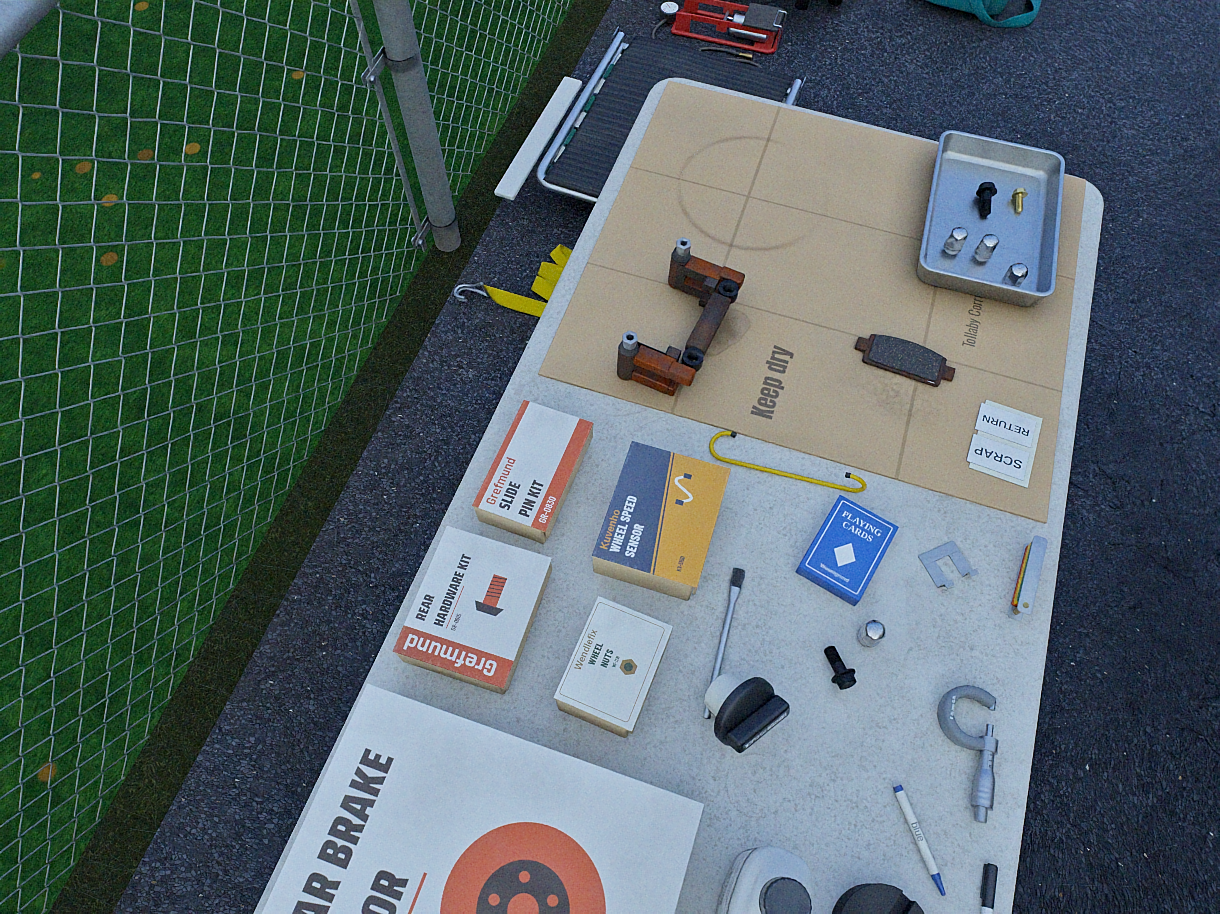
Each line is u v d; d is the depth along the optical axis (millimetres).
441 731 716
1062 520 876
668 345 964
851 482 892
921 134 2143
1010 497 881
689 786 758
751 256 1021
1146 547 1649
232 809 1433
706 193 1066
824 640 817
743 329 974
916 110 2181
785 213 1052
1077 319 987
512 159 2104
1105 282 1937
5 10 810
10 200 907
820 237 1035
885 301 992
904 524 871
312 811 687
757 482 892
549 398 937
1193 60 2273
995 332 973
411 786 696
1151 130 2154
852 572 827
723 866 729
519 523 832
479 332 1869
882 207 1057
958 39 2304
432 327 1875
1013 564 852
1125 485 1709
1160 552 1645
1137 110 2186
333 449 1742
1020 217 1045
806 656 811
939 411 926
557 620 825
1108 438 1756
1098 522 1673
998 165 1082
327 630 1571
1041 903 1374
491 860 672
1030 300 970
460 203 2039
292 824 1423
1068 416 929
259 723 1497
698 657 810
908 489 889
